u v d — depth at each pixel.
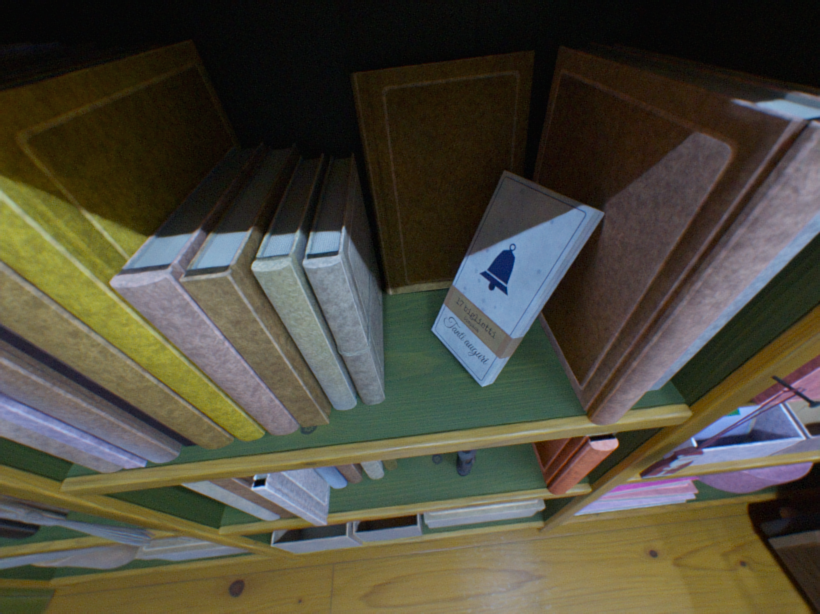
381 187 0.370
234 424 0.296
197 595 0.804
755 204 0.142
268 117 0.353
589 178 0.261
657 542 0.796
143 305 0.182
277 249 0.216
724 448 0.447
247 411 0.288
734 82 0.168
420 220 0.394
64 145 0.163
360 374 0.295
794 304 0.216
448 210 0.389
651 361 0.224
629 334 0.236
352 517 0.524
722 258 0.160
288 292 0.210
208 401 0.262
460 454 0.485
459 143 0.348
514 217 0.291
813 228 0.183
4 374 0.198
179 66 0.263
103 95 0.189
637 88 0.200
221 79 0.325
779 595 0.713
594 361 0.287
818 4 0.186
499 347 0.314
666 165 0.186
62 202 0.159
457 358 0.363
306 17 0.296
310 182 0.289
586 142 0.259
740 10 0.227
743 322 0.251
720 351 0.273
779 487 0.788
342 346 0.263
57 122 0.162
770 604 0.705
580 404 0.322
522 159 0.361
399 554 0.826
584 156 0.264
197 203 0.244
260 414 0.290
